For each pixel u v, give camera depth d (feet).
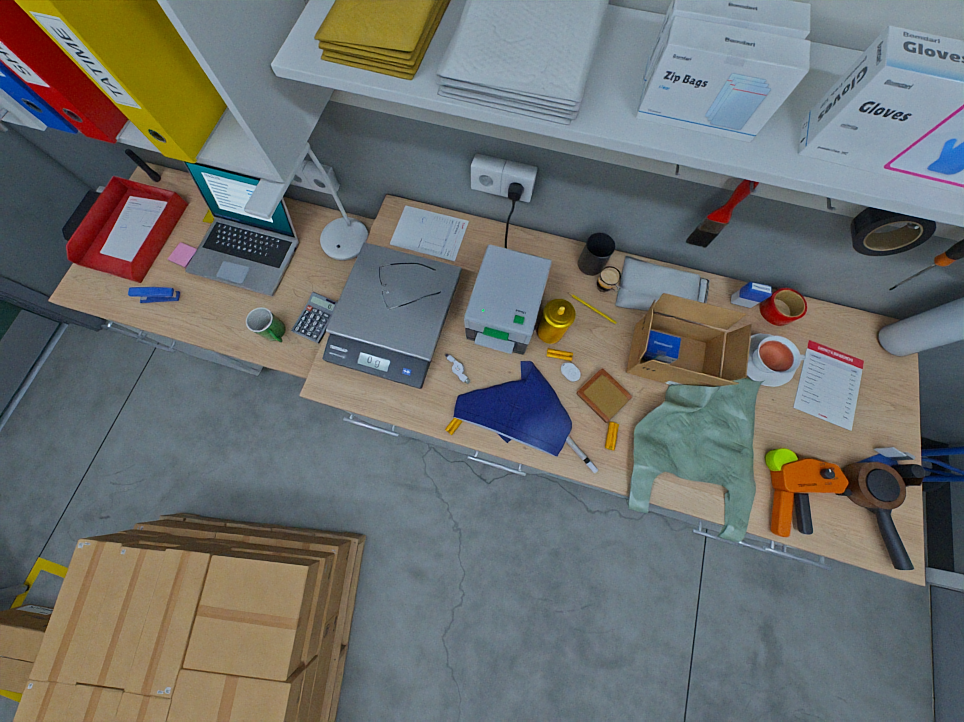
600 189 3.218
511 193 3.243
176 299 4.311
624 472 3.243
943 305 3.078
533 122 1.822
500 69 1.740
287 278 4.403
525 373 3.490
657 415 3.214
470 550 5.777
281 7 2.326
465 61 1.756
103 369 6.675
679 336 3.555
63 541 5.891
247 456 6.218
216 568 4.299
